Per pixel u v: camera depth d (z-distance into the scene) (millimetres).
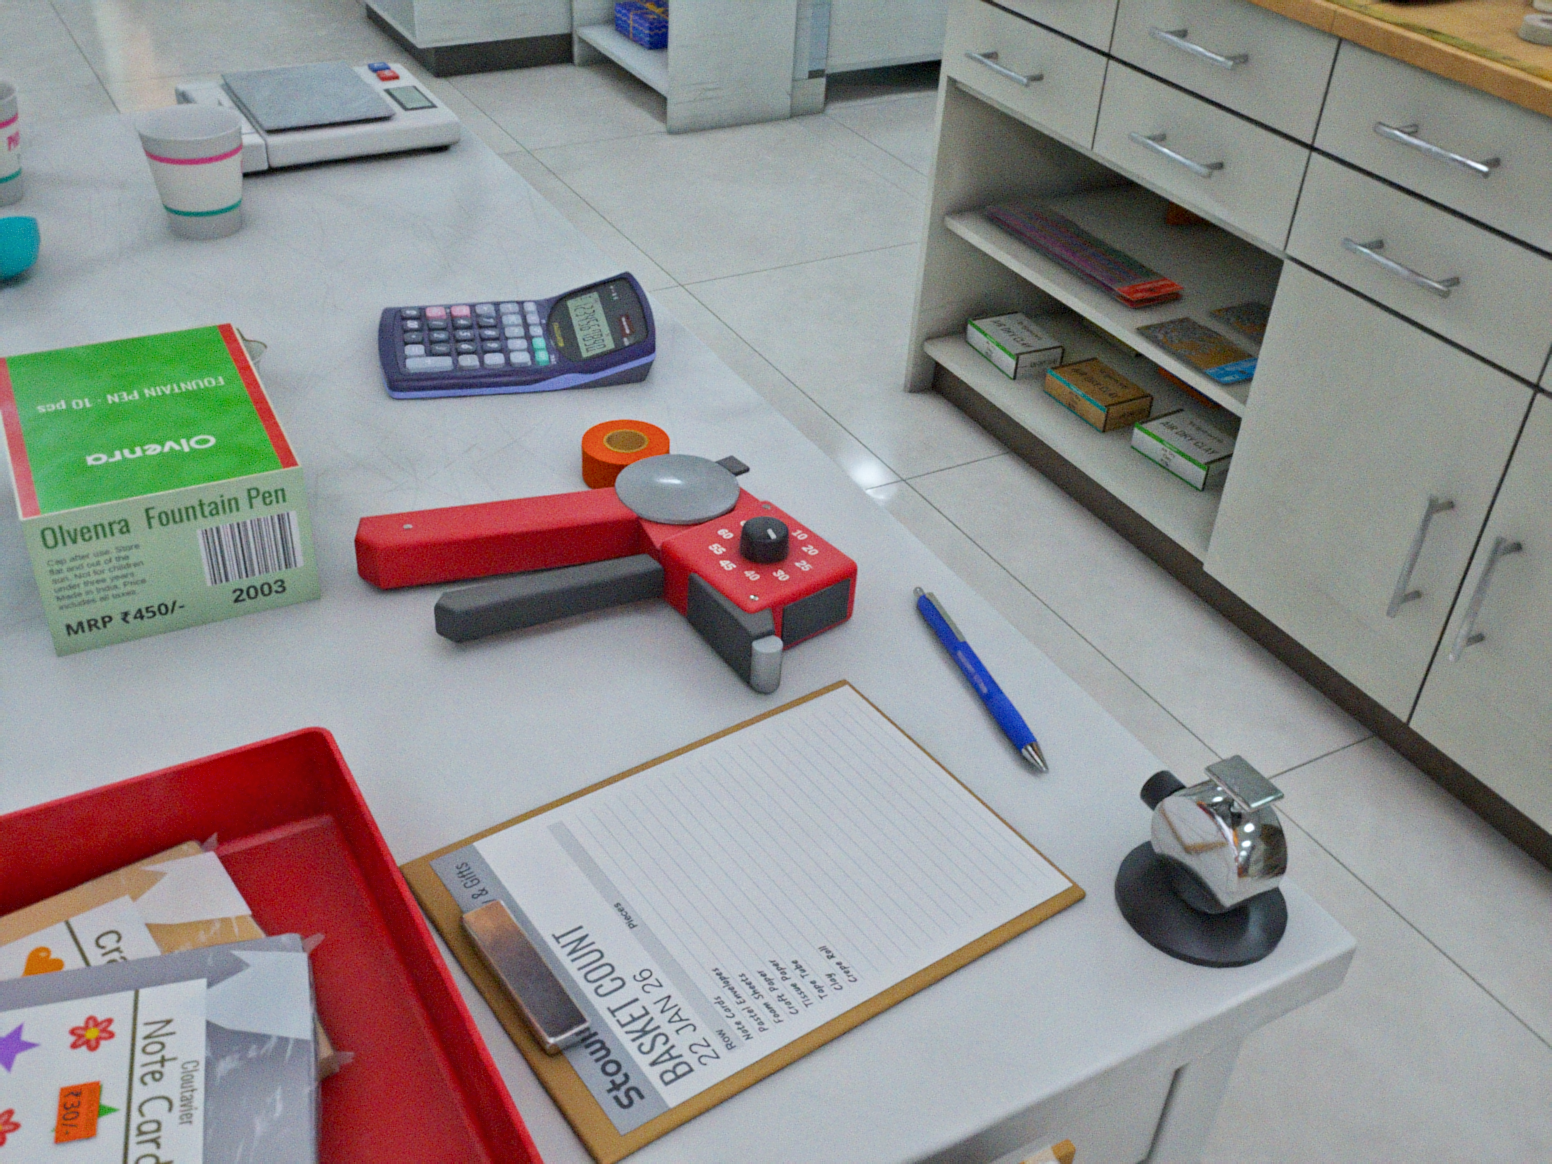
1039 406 2524
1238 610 2213
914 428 2645
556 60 4139
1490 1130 1549
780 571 730
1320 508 1962
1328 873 1831
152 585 709
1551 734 1743
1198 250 2502
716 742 678
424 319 979
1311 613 2021
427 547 747
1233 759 589
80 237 1079
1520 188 1610
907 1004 572
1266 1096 1568
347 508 820
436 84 3961
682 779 658
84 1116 484
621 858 618
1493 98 1612
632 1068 537
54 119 3611
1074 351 2694
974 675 720
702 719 697
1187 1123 674
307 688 699
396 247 1094
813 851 627
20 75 3844
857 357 2848
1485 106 1622
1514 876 1844
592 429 859
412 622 743
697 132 3777
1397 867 1845
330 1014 551
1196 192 2014
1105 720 712
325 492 832
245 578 729
